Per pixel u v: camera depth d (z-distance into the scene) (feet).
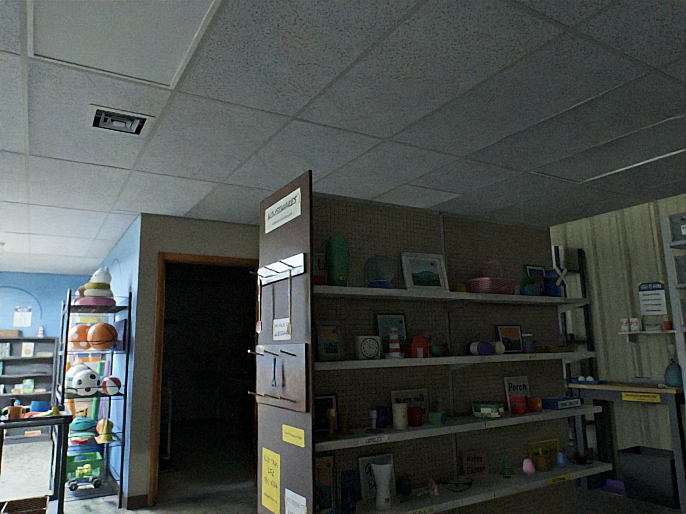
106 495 13.312
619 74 7.613
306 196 7.669
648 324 14.203
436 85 7.836
